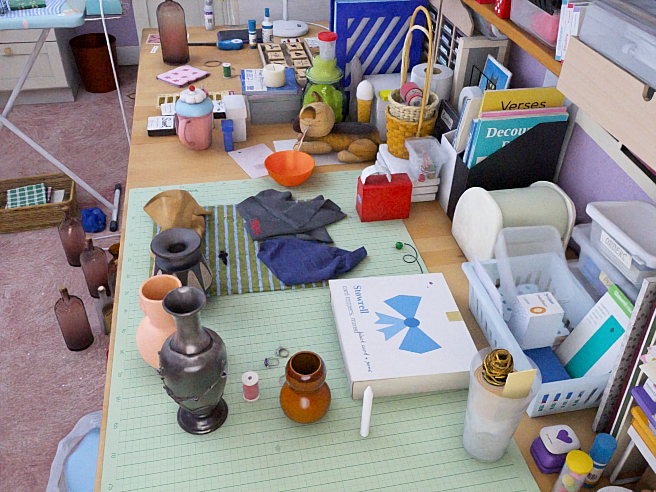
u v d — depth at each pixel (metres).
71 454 1.096
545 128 1.211
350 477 0.857
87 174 2.889
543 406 0.939
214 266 1.208
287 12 2.333
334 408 0.950
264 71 1.645
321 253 1.221
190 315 0.777
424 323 1.036
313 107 1.511
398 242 1.268
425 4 1.615
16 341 2.044
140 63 2.042
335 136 1.545
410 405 0.958
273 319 1.101
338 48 1.642
